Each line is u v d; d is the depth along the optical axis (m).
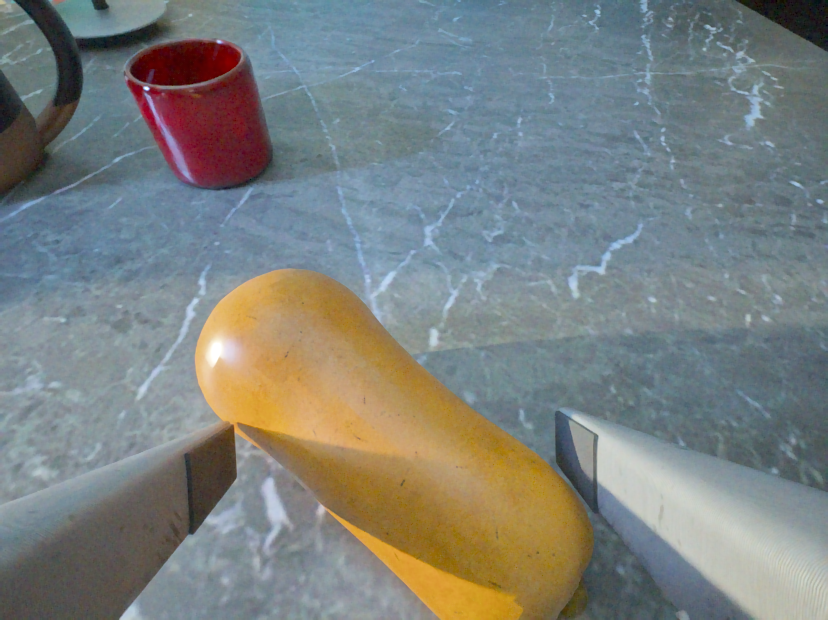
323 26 0.395
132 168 0.262
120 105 0.306
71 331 0.191
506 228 0.236
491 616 0.101
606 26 0.406
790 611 0.054
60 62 0.238
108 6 0.370
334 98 0.317
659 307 0.205
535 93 0.327
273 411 0.122
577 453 0.117
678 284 0.214
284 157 0.272
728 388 0.180
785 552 0.055
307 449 0.119
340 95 0.320
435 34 0.388
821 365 0.188
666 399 0.177
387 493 0.111
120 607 0.078
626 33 0.397
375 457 0.113
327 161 0.270
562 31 0.398
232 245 0.225
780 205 0.252
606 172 0.269
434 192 0.254
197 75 0.251
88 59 0.347
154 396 0.173
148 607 0.132
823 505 0.064
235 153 0.237
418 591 0.112
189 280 0.210
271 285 0.133
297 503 0.150
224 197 0.248
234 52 0.236
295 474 0.125
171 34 0.378
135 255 0.219
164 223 0.234
